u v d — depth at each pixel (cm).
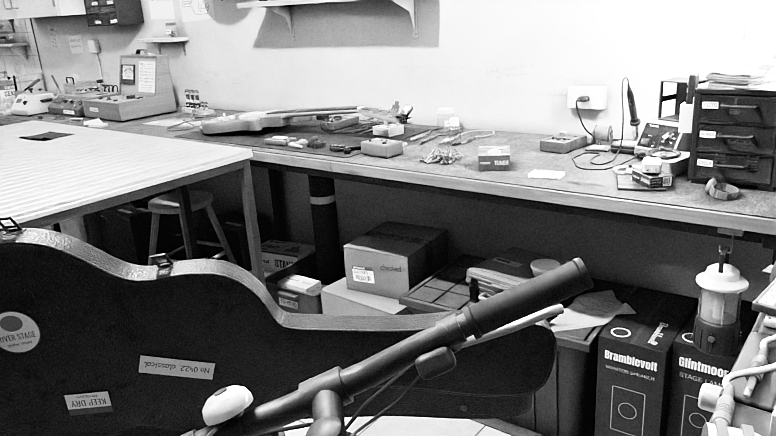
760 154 150.5
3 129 299.2
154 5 341.7
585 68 212.2
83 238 342.9
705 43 188.7
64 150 242.1
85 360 106.7
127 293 103.8
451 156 197.8
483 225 254.4
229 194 349.1
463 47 237.4
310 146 230.5
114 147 241.6
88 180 195.1
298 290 259.5
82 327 104.4
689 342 166.3
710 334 148.9
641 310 187.3
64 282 101.4
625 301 200.1
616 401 178.0
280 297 257.2
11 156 237.6
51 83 434.0
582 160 189.9
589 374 187.2
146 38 347.3
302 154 220.7
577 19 209.3
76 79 412.6
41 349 105.0
